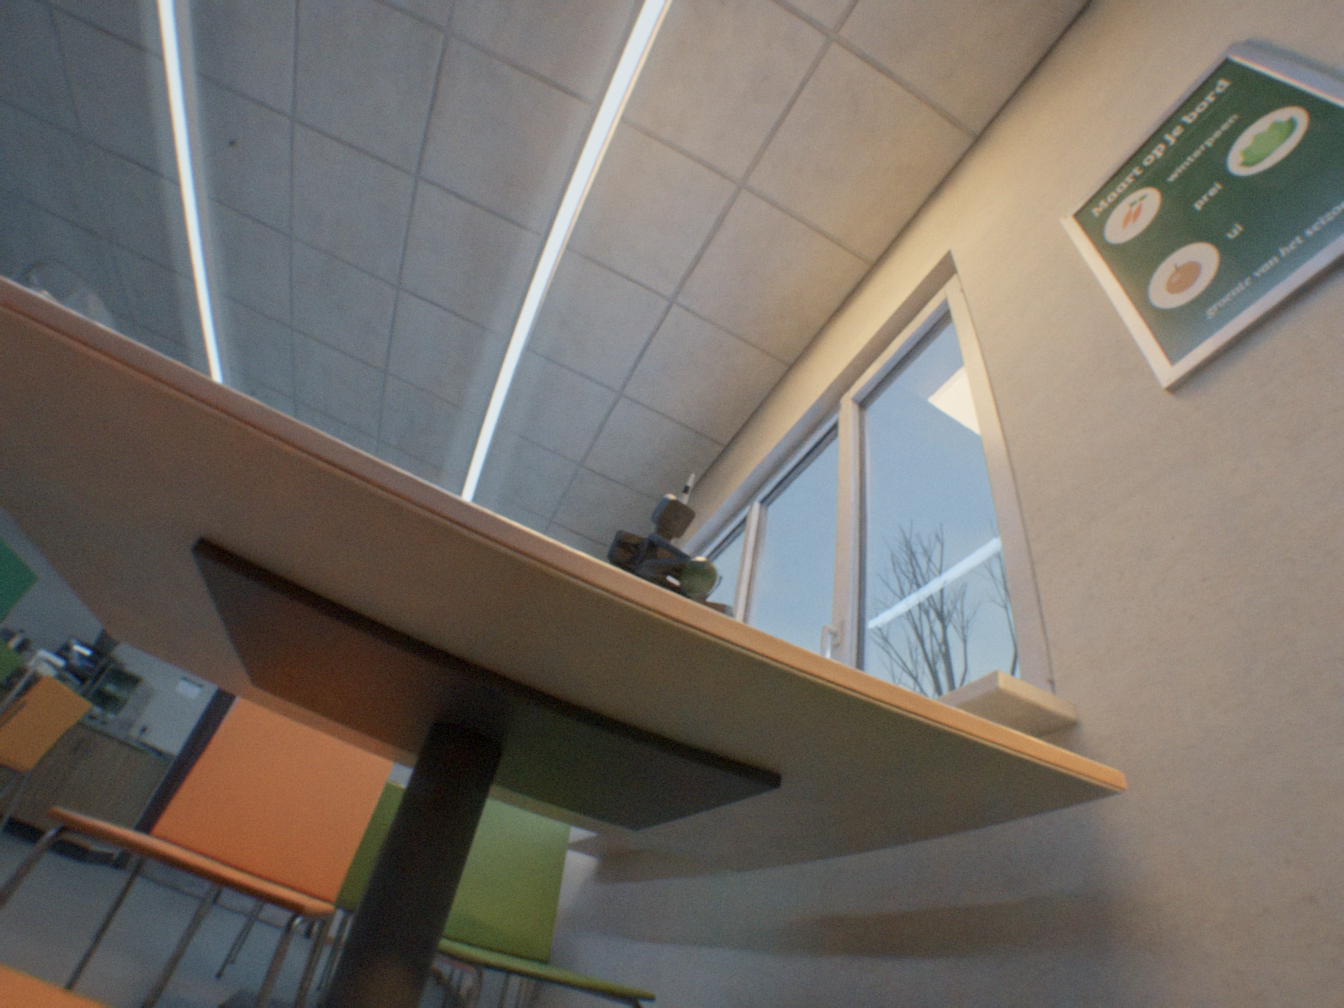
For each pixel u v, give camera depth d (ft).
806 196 6.964
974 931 2.436
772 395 9.220
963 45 5.380
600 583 1.316
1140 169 3.419
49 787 11.409
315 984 8.308
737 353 8.894
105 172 7.856
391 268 8.638
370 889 1.727
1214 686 1.990
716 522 9.501
